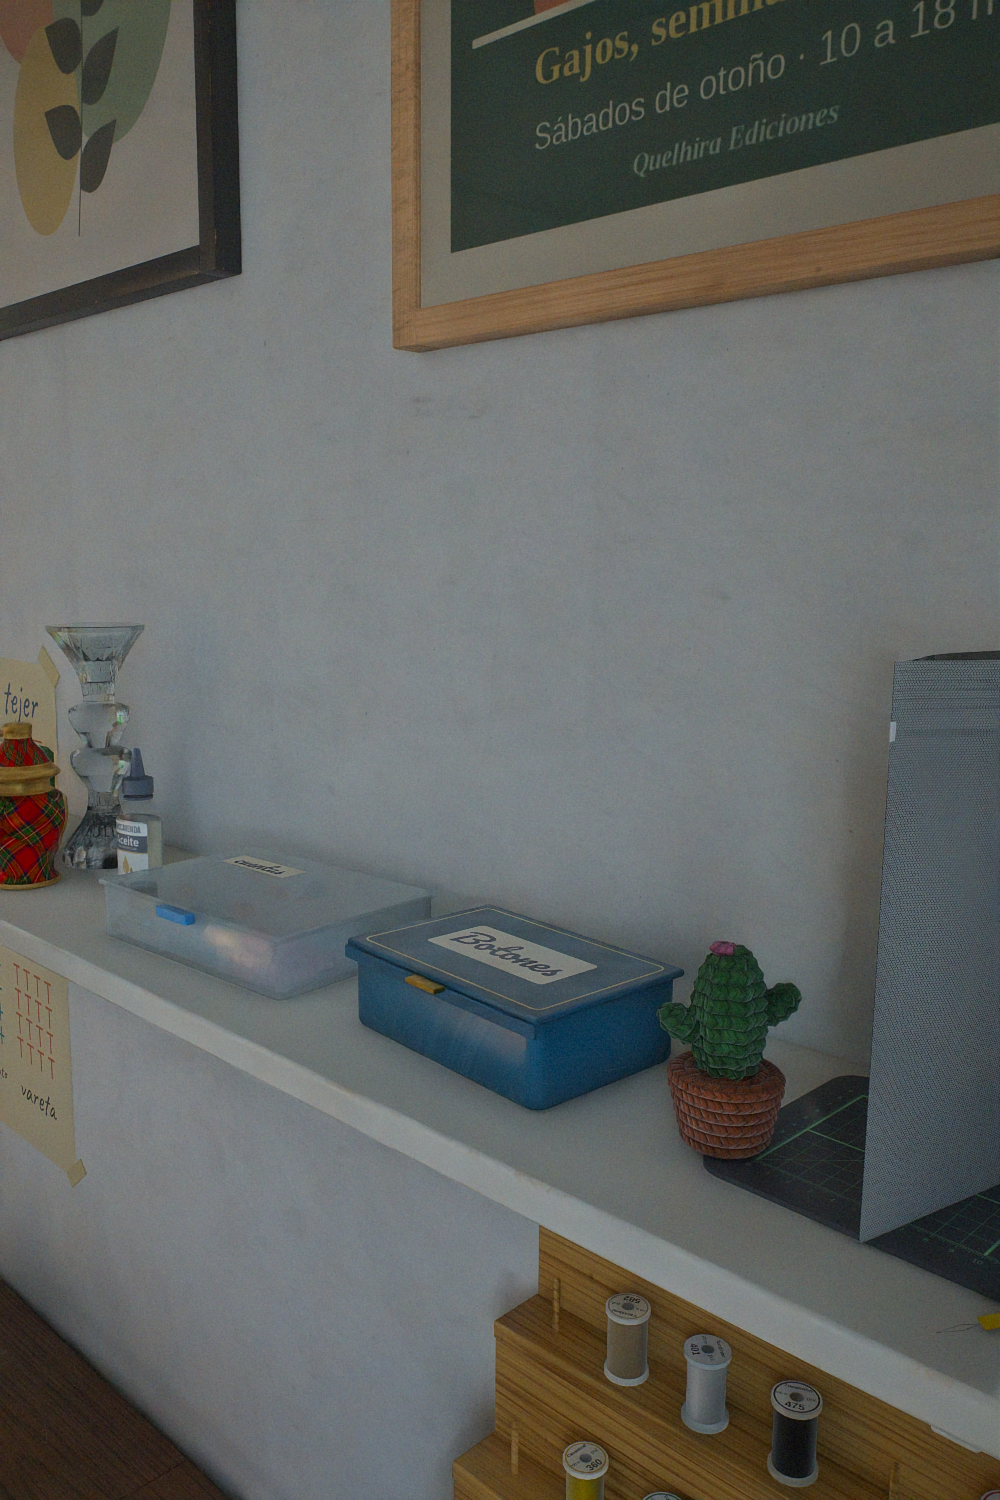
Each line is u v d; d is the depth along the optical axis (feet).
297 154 2.819
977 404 1.794
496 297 2.331
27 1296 4.720
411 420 2.649
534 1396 2.466
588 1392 2.346
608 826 2.384
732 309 2.064
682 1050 2.090
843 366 1.935
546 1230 2.576
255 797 3.230
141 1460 3.807
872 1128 1.459
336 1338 3.248
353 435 2.789
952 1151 1.535
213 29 2.880
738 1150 1.672
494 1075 1.904
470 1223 2.808
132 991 2.390
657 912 2.322
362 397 2.753
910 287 1.844
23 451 3.949
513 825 2.567
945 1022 1.466
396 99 2.459
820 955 2.083
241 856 2.882
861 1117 1.819
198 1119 3.631
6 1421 3.972
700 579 2.170
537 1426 2.470
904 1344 1.307
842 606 1.983
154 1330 3.991
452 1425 2.939
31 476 3.928
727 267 1.972
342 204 2.729
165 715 3.506
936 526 1.858
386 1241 3.042
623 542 2.281
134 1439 3.898
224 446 3.152
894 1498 1.966
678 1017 1.687
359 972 2.172
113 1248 4.136
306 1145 3.244
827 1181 1.631
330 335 2.807
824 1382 2.126
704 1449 2.158
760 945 2.167
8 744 3.039
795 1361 2.164
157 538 3.431
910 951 1.437
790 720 2.074
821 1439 2.143
